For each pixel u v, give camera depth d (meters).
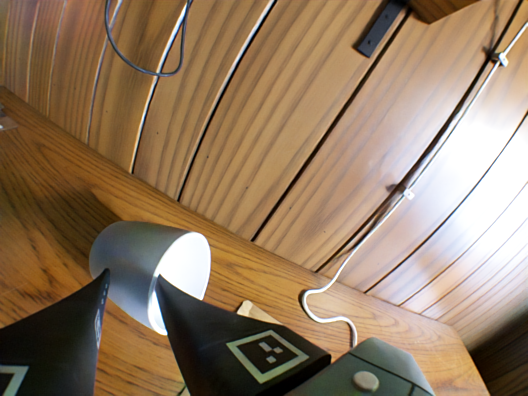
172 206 0.328
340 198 0.319
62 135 0.276
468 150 0.248
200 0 0.193
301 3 0.189
